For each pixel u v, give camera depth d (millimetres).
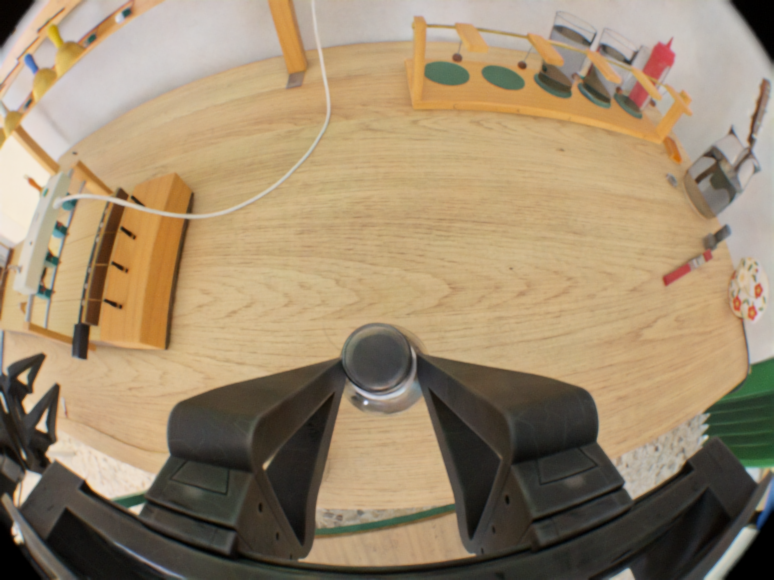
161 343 265
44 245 174
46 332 182
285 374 84
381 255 307
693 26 186
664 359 253
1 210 622
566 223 312
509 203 322
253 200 333
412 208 323
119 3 200
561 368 263
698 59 266
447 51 430
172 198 291
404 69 410
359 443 251
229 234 323
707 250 275
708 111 401
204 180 353
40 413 142
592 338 270
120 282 250
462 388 69
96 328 234
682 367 246
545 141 354
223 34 380
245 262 311
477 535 54
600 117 356
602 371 258
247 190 341
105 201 292
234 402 55
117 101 426
